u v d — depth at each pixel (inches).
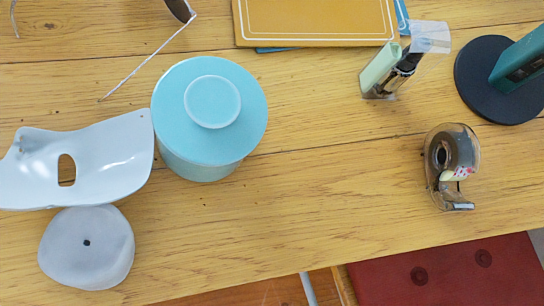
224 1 22.73
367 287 30.73
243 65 21.99
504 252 33.26
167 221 19.33
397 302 30.75
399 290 31.00
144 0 21.88
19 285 17.68
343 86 22.76
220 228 19.68
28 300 17.61
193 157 16.66
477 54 24.41
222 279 19.14
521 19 26.02
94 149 18.79
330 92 22.53
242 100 17.51
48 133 18.54
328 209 20.87
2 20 20.29
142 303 18.31
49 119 19.53
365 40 23.31
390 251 20.91
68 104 19.85
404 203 21.69
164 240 19.10
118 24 21.30
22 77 19.79
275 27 22.49
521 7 26.24
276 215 20.32
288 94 22.05
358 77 23.07
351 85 22.86
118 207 19.10
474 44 24.54
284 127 21.54
